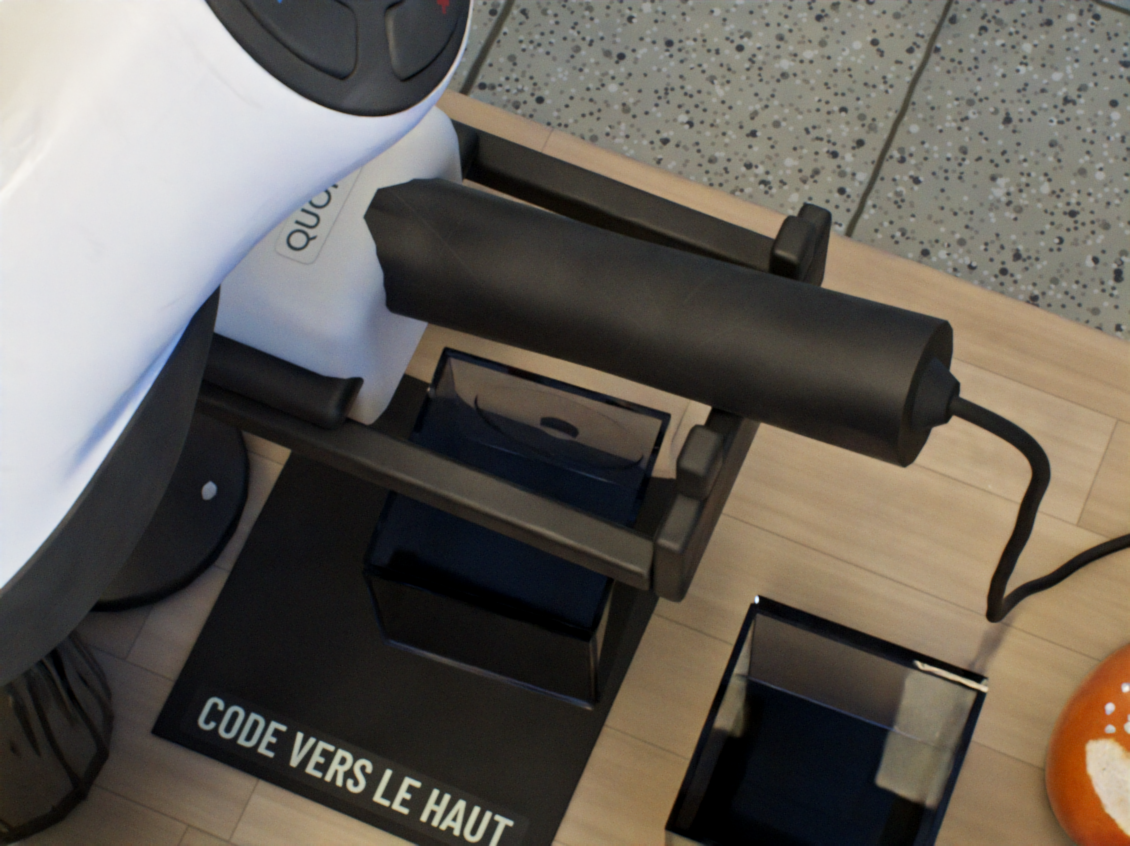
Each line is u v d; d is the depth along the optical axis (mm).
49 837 919
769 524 954
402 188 652
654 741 926
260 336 662
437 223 645
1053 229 2007
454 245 642
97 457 416
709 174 2031
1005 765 920
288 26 398
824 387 610
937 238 2007
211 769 927
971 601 942
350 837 917
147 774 927
